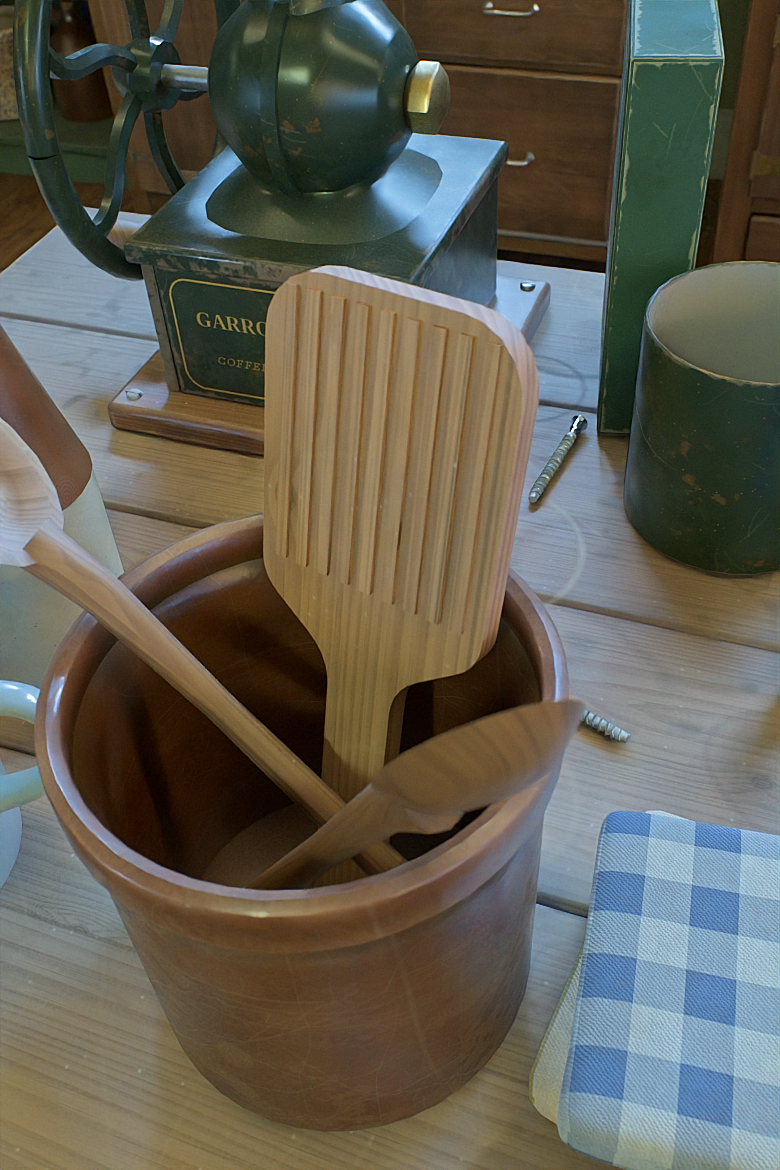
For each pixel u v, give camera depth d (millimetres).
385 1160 363
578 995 349
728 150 2019
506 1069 382
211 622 369
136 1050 393
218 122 571
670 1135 314
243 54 534
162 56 595
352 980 292
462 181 612
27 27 507
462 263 626
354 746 367
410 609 328
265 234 578
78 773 312
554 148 1984
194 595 361
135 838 362
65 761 296
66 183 548
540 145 1989
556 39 1859
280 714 413
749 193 2034
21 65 512
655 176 519
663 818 390
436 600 321
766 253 2103
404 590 328
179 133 2234
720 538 526
